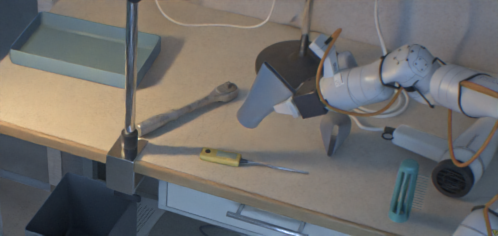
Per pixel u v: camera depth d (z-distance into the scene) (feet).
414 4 7.645
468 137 6.752
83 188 9.154
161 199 7.491
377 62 6.093
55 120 7.377
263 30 8.155
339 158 7.025
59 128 7.310
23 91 7.631
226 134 7.231
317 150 7.090
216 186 6.850
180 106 7.470
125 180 7.124
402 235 6.487
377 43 7.970
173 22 8.259
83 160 9.838
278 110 6.652
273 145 7.136
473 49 7.662
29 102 7.534
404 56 5.880
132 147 7.076
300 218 6.705
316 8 8.010
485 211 5.024
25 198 10.740
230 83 7.472
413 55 5.852
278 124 7.302
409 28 7.779
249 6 8.254
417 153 6.918
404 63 5.867
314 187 6.819
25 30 7.990
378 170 6.930
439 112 7.369
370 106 7.432
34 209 10.618
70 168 10.252
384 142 7.139
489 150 6.731
